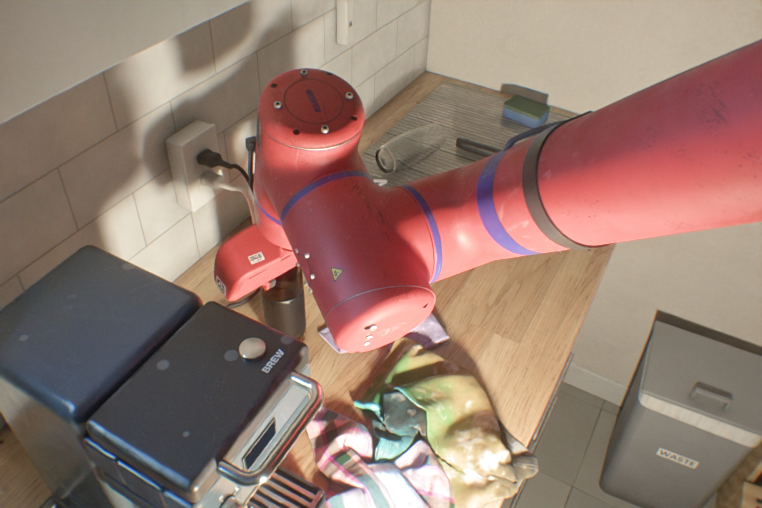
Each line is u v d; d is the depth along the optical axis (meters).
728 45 1.246
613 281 1.727
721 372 1.460
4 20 0.329
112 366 0.535
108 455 0.503
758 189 0.311
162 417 0.497
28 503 0.742
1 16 0.327
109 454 0.504
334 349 0.942
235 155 1.078
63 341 0.554
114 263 0.634
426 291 0.548
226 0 0.479
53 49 0.364
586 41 1.405
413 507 0.745
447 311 1.006
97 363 0.537
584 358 1.940
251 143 0.621
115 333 0.563
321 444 0.818
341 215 0.559
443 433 0.819
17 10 0.334
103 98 0.790
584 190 0.424
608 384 1.930
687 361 1.486
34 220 0.761
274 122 0.558
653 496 1.636
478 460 0.771
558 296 1.034
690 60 1.305
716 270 1.540
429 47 1.629
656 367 1.472
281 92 0.574
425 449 0.789
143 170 0.899
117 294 0.601
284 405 0.562
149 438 0.482
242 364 0.540
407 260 0.555
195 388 0.520
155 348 0.562
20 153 0.711
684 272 1.593
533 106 1.457
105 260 0.637
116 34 0.401
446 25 1.568
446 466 0.791
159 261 0.998
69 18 0.366
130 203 0.898
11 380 0.529
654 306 1.699
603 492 1.731
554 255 1.112
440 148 1.368
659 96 0.367
